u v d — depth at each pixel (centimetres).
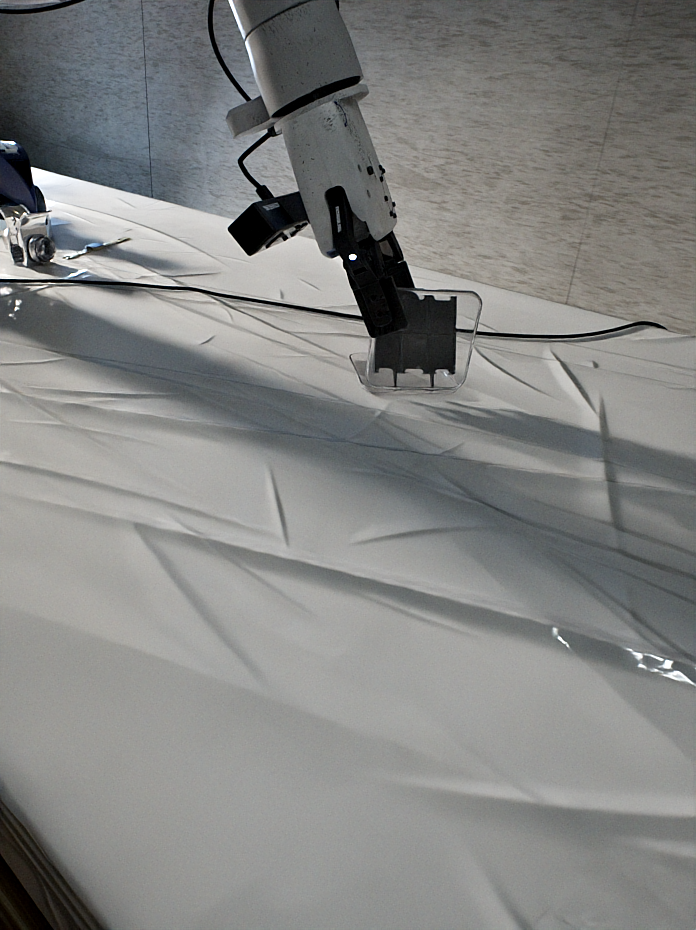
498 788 26.1
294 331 73.1
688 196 103.8
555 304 86.6
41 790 23.2
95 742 25.5
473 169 124.9
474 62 118.6
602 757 27.8
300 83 48.0
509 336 76.8
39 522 38.7
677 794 26.6
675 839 24.8
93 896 20.4
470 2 115.9
